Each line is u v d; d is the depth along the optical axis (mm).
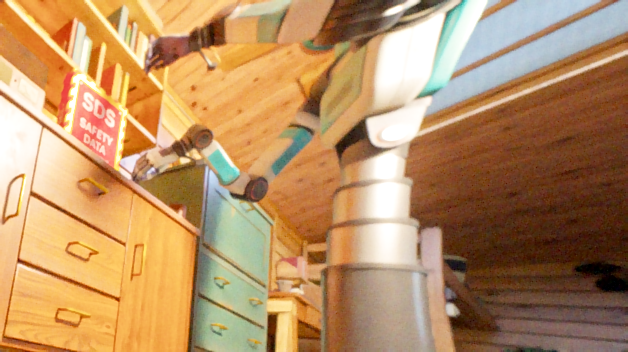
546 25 2465
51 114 1621
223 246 1748
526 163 3277
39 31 1294
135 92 1873
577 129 3048
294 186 3234
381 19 852
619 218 4065
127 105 1970
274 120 2576
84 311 1048
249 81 2297
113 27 1697
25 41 1333
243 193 1409
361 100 1124
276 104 2464
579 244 4444
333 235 1110
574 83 2720
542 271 4683
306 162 2973
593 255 4611
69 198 1030
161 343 1305
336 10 870
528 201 3719
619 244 4476
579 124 3016
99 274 1101
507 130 2950
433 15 1112
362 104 1122
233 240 1837
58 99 1587
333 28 875
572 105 2860
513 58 2581
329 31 880
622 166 3444
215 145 1292
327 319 1061
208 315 1621
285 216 3645
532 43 2531
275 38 966
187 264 1459
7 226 880
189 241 1479
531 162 3275
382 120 1118
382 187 1078
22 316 897
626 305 4492
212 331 1638
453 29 1109
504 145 3073
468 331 4744
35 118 953
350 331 1007
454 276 3652
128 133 1730
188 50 1160
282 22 940
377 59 1122
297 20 921
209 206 1670
